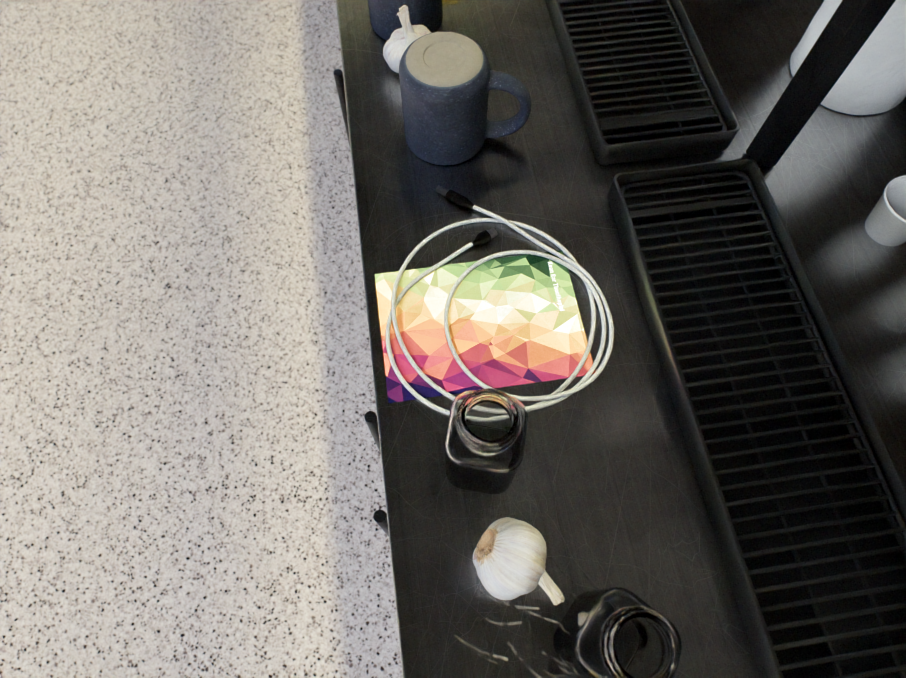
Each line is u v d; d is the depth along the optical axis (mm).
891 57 570
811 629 425
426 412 498
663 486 472
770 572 429
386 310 538
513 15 701
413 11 644
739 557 422
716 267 551
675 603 437
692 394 499
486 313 537
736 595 432
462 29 692
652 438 489
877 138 621
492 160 611
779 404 496
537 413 498
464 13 703
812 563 430
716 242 563
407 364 516
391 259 561
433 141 577
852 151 614
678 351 516
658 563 448
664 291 541
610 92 624
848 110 630
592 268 556
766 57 671
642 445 486
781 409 494
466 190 595
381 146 619
